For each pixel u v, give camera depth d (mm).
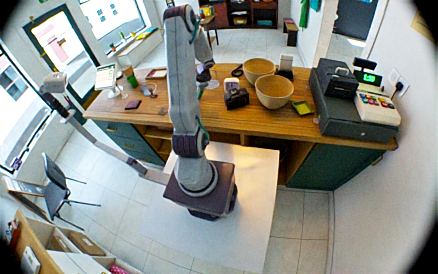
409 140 420
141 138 1143
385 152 593
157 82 1081
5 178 903
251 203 608
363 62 577
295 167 1053
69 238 973
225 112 790
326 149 726
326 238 1010
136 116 892
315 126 656
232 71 985
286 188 1365
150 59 3614
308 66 2245
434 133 276
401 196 416
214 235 552
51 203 1072
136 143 1258
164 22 277
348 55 2620
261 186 644
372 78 546
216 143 812
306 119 688
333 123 544
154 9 4092
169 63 304
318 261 912
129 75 1167
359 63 592
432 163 274
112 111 980
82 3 2053
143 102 964
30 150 1586
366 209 662
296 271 911
